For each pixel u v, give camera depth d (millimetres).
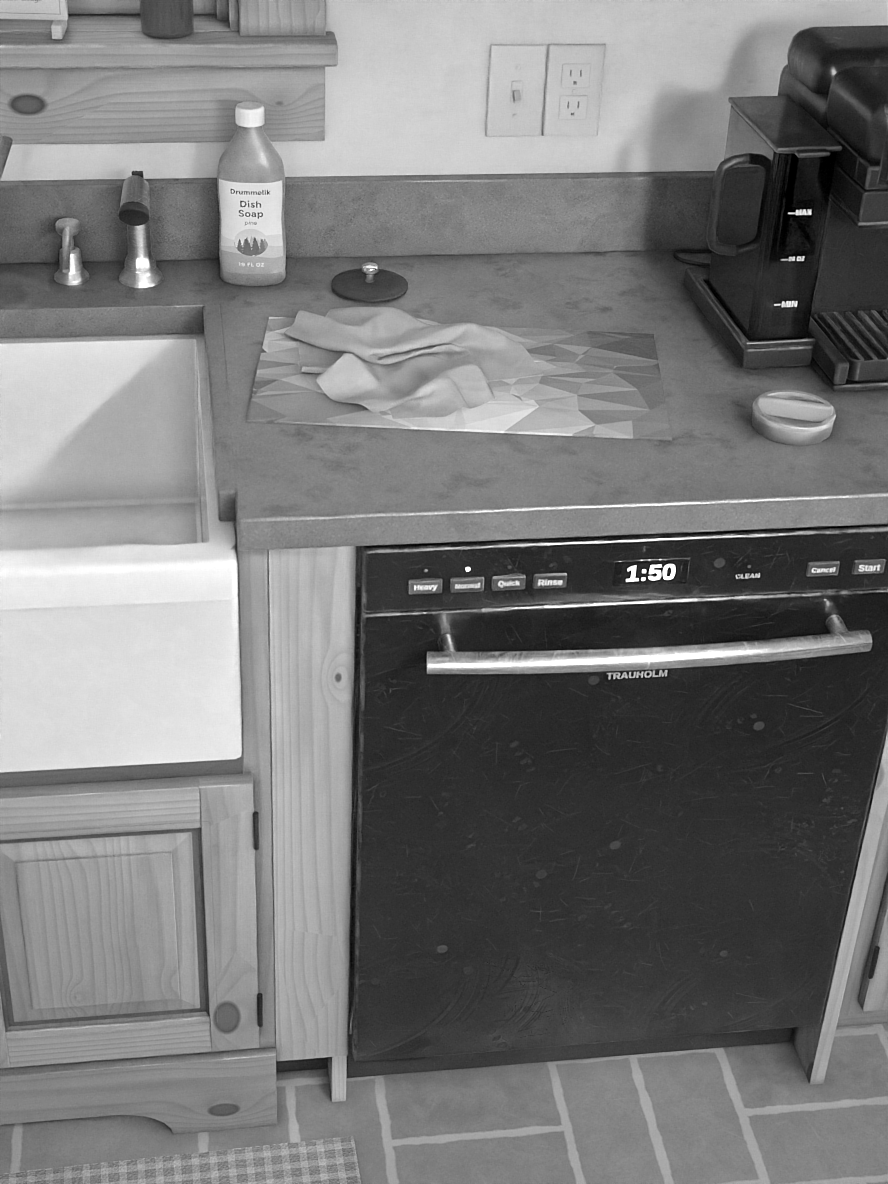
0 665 1811
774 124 1996
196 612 1808
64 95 2140
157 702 1863
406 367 2024
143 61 2098
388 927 2123
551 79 2224
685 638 1947
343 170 2259
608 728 2002
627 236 2339
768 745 2048
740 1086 2388
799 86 2065
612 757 2026
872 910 2254
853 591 1945
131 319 2166
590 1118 2335
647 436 1935
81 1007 2136
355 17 2156
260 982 2177
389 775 1996
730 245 2080
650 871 2131
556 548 1855
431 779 2007
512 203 2292
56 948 2075
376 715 1947
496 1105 2346
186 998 2153
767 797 2092
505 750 1999
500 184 2275
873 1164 2292
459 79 2215
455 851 2071
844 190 1962
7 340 2157
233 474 1841
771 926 2210
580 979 2216
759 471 1888
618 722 1999
